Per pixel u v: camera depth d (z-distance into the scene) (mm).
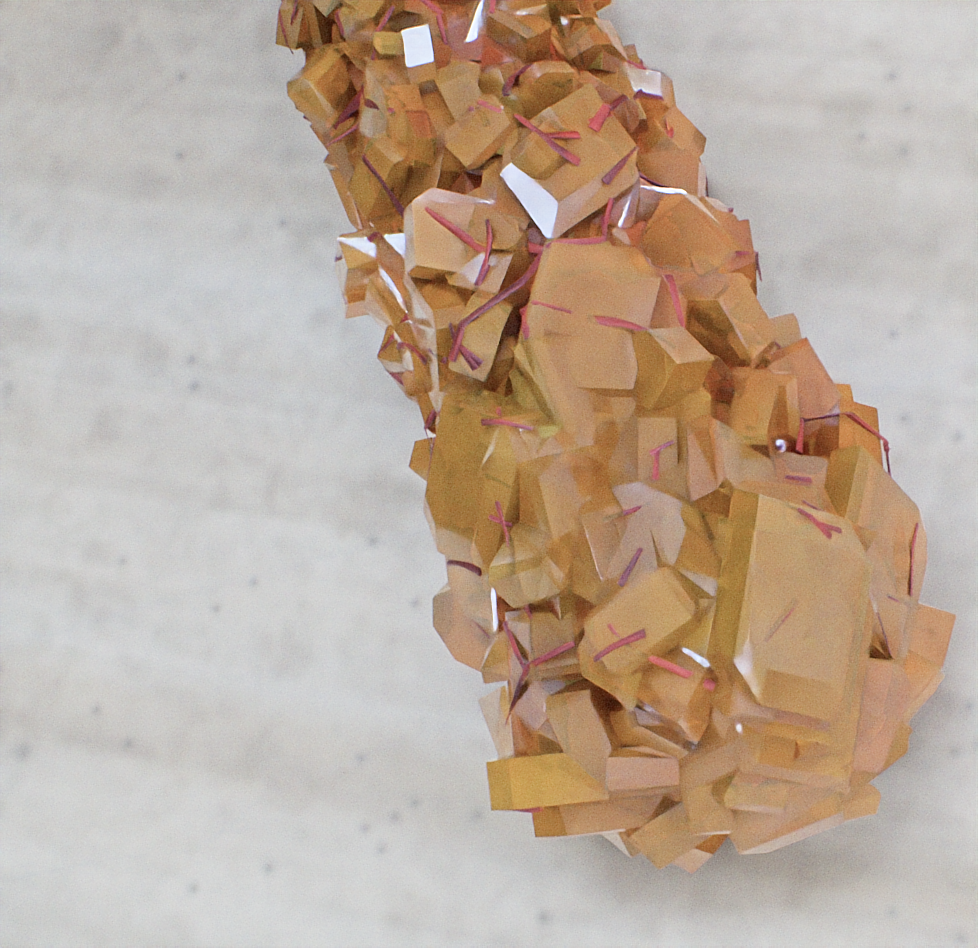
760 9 177
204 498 178
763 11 177
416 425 176
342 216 182
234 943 169
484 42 160
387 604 173
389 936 166
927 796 160
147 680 176
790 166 173
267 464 178
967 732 160
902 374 167
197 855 171
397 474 175
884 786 160
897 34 174
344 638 173
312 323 180
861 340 169
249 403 179
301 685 173
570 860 164
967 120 171
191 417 180
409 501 174
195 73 188
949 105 172
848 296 170
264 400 179
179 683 175
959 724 160
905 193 171
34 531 181
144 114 188
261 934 169
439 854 167
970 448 165
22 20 193
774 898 160
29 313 186
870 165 172
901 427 166
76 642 178
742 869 161
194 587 177
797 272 171
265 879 170
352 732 171
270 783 171
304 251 182
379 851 168
